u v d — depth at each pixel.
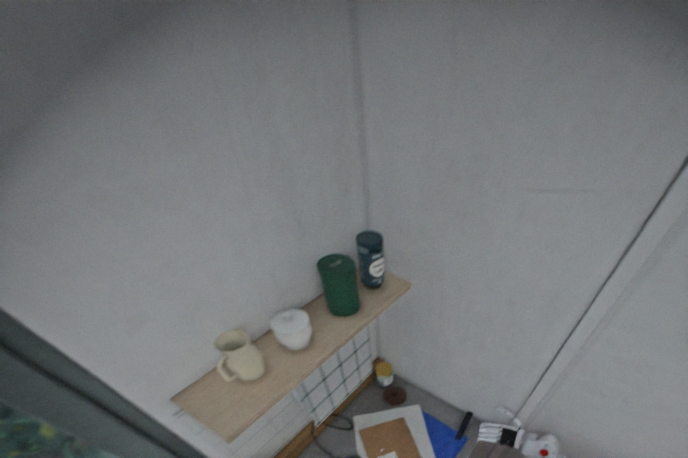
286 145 0.564
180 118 0.426
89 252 0.417
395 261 0.901
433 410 1.251
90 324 0.456
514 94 0.504
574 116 0.484
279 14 0.460
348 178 0.721
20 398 0.418
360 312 0.800
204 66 0.420
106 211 0.411
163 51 0.383
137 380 0.551
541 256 0.662
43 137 0.340
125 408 0.558
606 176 0.513
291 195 0.622
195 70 0.415
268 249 0.639
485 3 0.452
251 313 0.682
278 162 0.568
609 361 0.805
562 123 0.497
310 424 1.113
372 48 0.567
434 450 1.144
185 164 0.456
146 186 0.432
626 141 0.472
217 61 0.429
